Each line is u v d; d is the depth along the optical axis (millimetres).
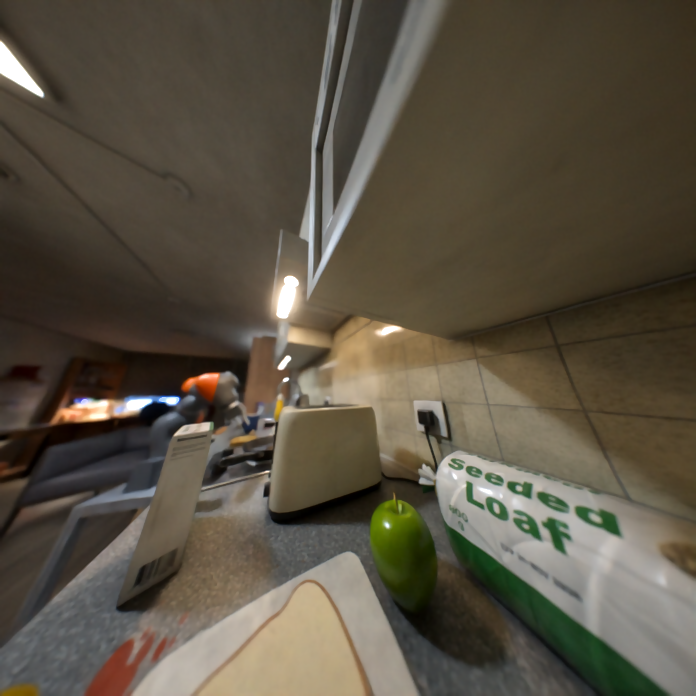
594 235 147
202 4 656
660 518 154
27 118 921
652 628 129
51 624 203
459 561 216
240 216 1226
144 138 919
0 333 2825
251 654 143
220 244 1445
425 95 77
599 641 144
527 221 130
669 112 92
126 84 796
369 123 128
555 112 85
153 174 1033
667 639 127
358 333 796
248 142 899
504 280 193
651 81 83
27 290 2183
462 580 208
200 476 251
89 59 764
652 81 83
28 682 171
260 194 1098
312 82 753
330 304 233
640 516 156
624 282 212
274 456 328
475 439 337
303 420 332
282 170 990
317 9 649
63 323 3045
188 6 661
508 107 82
